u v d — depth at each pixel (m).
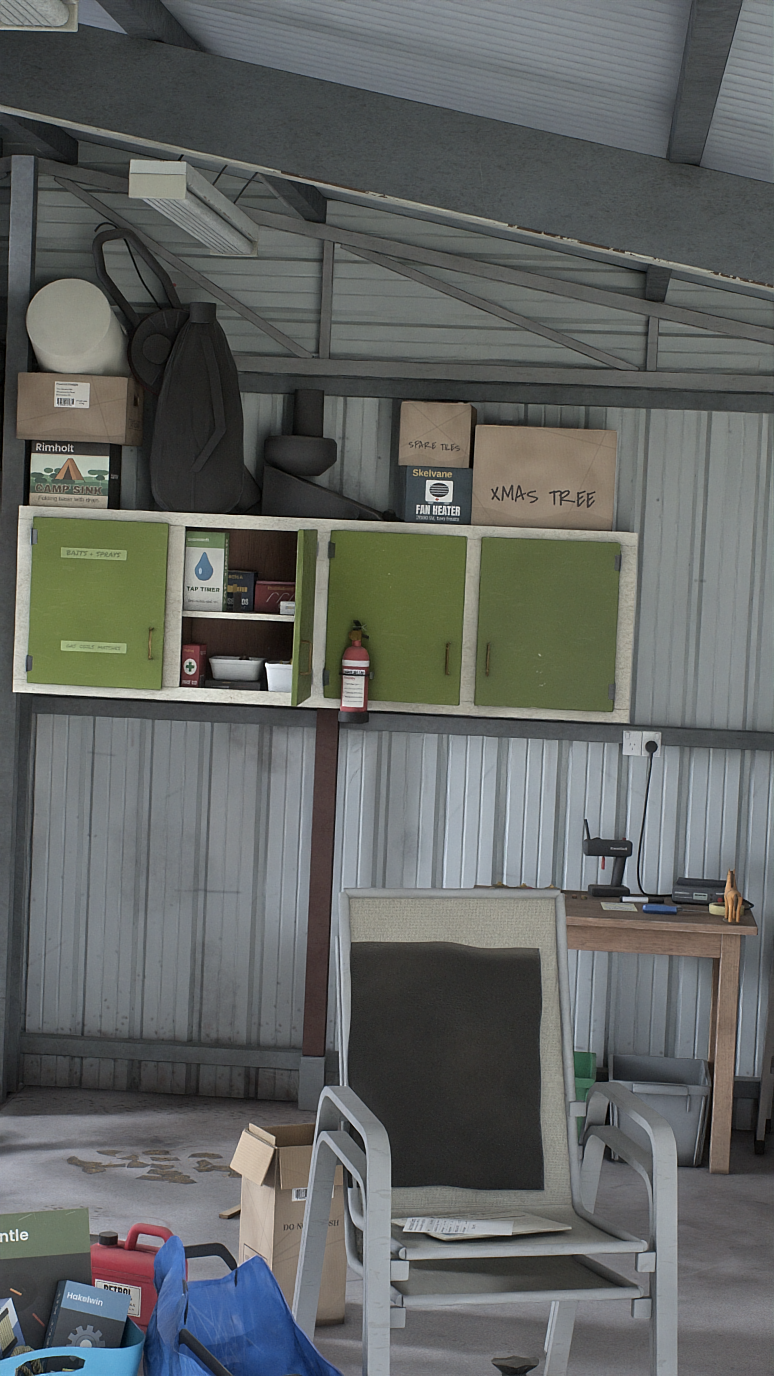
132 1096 8.227
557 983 5.403
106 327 7.672
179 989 8.271
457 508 7.702
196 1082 8.310
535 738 8.055
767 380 7.885
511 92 5.200
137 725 8.229
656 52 4.422
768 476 8.022
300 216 8.084
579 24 4.350
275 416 8.150
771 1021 7.824
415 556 7.648
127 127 5.077
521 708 7.701
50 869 8.283
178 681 7.784
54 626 7.786
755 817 8.081
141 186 5.880
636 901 7.835
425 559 7.642
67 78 5.081
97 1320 4.904
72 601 7.776
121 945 8.279
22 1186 7.085
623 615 7.658
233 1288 5.080
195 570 7.820
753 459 8.012
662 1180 4.954
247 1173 5.957
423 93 5.510
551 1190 5.289
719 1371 5.782
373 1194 4.803
